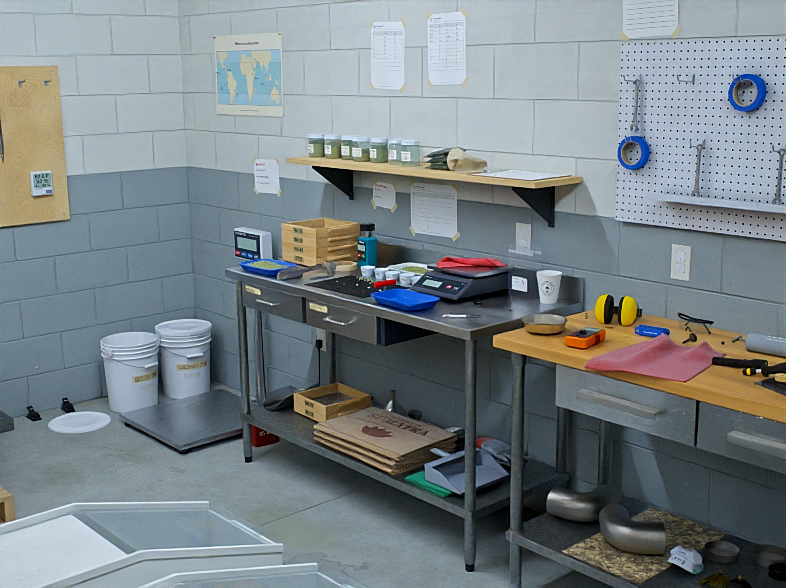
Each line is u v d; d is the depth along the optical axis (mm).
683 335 3304
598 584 3553
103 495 4350
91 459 4753
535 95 3816
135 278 5673
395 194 4489
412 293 3848
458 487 3732
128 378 5334
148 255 5704
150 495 4343
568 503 3493
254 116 5207
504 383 4166
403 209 4465
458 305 3757
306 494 4332
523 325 3584
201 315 5915
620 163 3502
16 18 5028
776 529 3339
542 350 3182
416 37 4241
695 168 3331
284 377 5367
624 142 3481
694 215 3360
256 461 4702
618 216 3588
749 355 3070
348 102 4633
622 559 3261
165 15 5548
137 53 5475
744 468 3393
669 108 3369
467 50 4038
